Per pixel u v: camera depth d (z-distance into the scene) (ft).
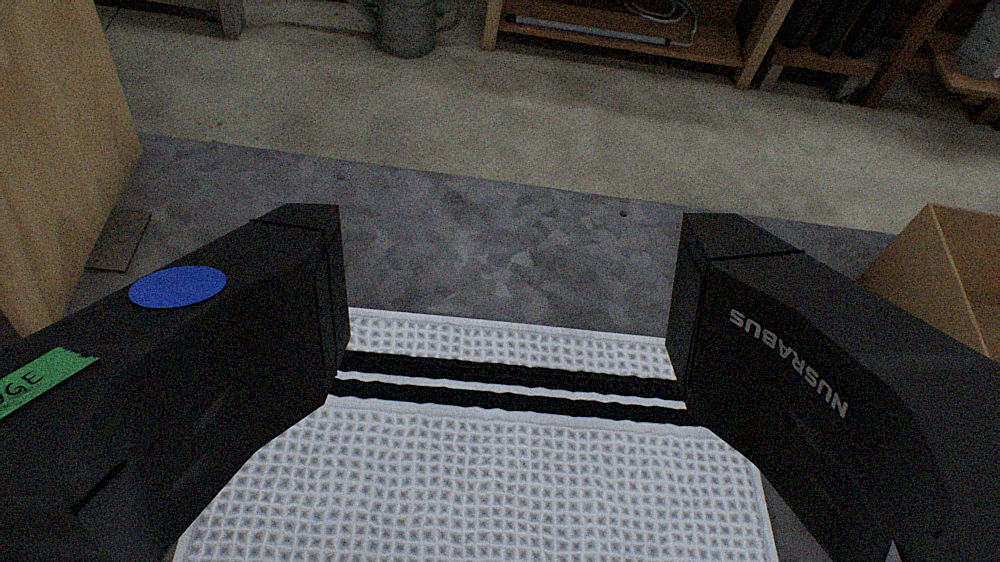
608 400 1.758
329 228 0.365
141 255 1.813
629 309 1.949
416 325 1.803
